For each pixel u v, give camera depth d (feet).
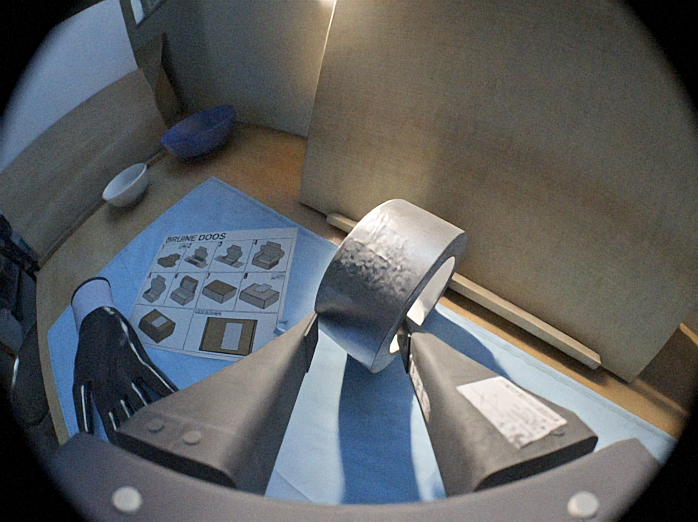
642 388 0.482
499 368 0.644
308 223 1.045
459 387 0.239
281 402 0.266
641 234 0.426
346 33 0.725
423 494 0.464
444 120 0.672
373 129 0.810
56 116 0.889
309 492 0.485
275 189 1.203
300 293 0.848
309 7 0.867
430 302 0.702
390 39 0.658
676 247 0.355
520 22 0.433
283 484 0.497
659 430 0.362
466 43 0.545
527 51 0.462
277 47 1.140
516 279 0.693
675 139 0.286
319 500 0.471
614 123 0.395
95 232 1.183
